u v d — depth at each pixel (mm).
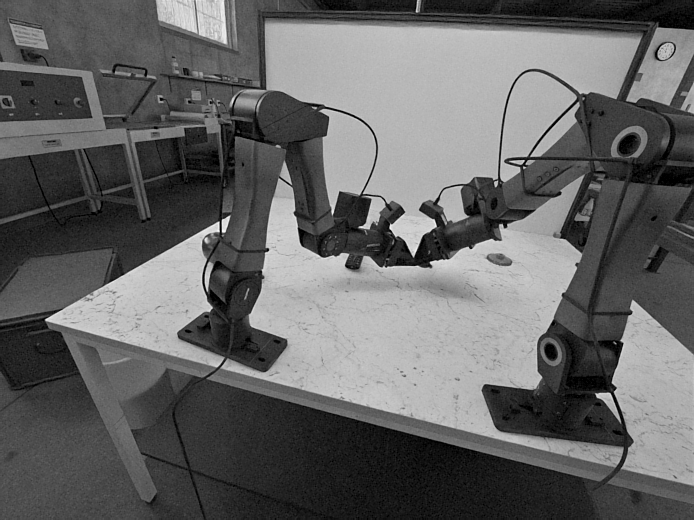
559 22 868
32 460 948
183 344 521
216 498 901
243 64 5227
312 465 797
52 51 2440
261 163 413
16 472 914
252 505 892
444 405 448
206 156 4196
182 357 495
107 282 1325
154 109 3554
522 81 965
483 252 963
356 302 670
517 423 417
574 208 1072
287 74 1122
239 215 450
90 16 2679
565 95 954
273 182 438
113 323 554
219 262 484
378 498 738
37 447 985
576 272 378
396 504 729
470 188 652
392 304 672
